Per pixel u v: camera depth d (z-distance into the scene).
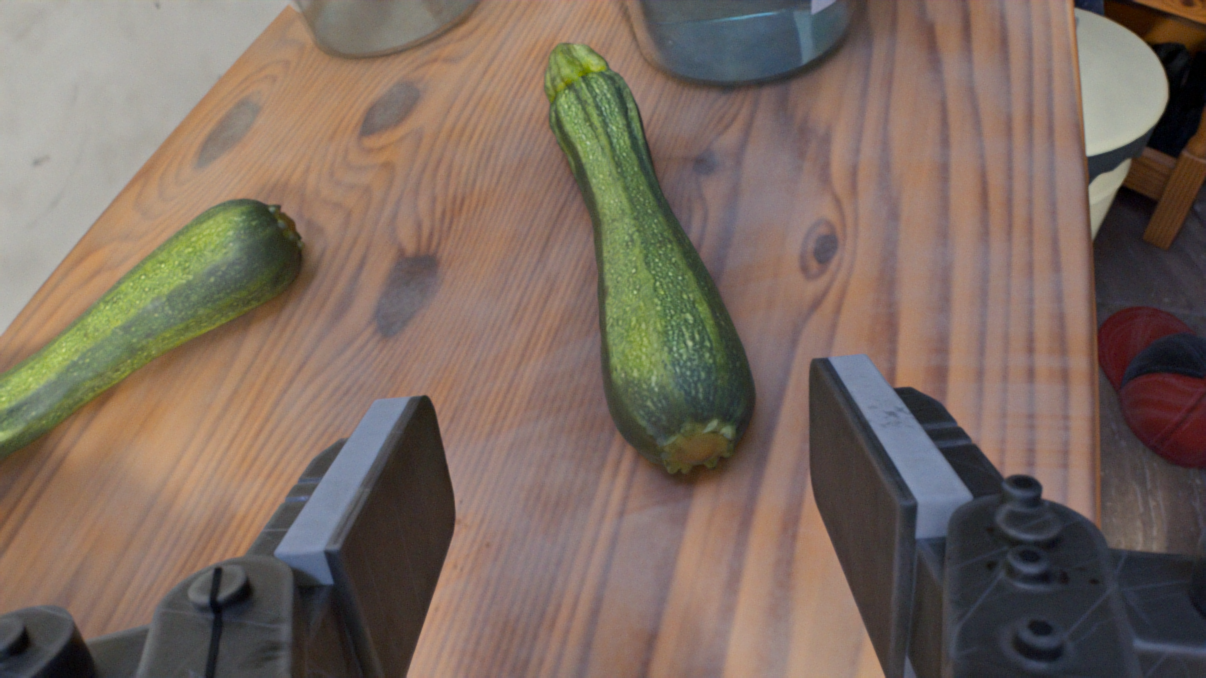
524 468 0.222
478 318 0.260
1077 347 0.206
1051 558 0.056
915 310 0.225
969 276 0.228
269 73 0.394
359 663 0.076
